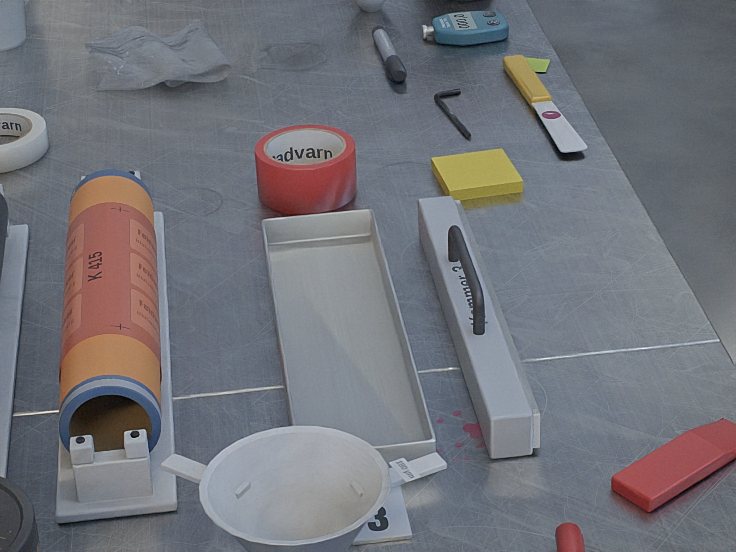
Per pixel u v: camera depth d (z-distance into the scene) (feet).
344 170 5.352
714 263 10.754
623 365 4.559
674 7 14.485
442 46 6.493
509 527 3.990
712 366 4.538
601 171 5.543
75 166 5.727
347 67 6.356
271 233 5.170
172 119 6.020
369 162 5.666
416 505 4.075
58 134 5.950
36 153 5.762
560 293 4.893
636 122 12.569
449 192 5.392
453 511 4.050
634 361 4.574
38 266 5.149
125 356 4.202
